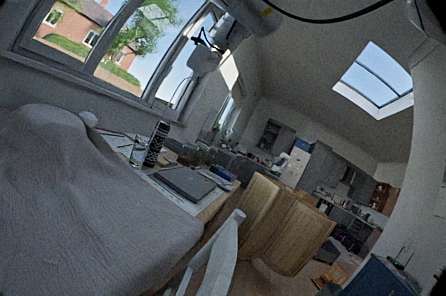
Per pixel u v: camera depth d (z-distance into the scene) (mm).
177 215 403
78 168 288
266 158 4776
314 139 4310
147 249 227
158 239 271
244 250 1257
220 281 104
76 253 123
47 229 110
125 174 448
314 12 1069
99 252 154
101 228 199
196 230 373
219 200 674
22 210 83
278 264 1082
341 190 3842
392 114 1413
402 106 1087
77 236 151
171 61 1194
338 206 3363
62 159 231
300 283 1044
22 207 87
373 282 269
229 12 245
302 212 1131
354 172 3713
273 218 1248
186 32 1144
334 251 1644
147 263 191
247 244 1234
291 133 4275
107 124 838
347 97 2216
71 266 97
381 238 599
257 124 4946
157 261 209
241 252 1244
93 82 696
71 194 207
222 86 2106
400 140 1612
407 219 381
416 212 303
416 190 382
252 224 1263
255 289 893
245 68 2541
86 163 328
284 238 1157
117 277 132
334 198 3865
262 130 4882
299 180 3874
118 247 189
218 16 1313
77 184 256
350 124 2967
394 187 2103
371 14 478
